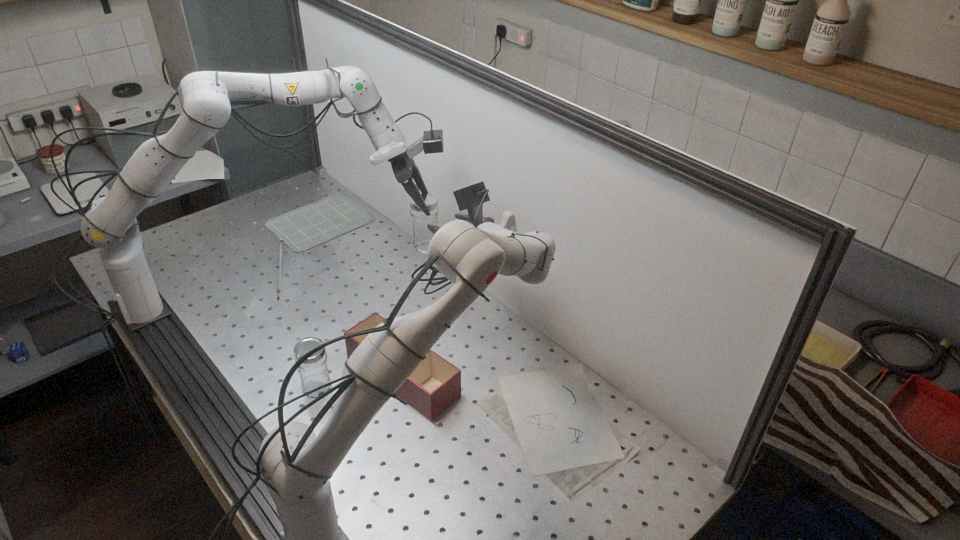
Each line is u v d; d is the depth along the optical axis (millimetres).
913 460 1368
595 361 1639
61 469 2398
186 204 2864
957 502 1338
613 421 1550
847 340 1642
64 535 2202
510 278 1776
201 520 2250
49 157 2302
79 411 2603
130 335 1677
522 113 1477
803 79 1535
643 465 1447
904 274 1697
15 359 2383
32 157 2434
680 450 1480
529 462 1447
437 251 1020
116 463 2420
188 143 1394
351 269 1968
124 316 1684
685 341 1380
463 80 1589
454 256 1013
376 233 2112
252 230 2113
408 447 1473
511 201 1637
